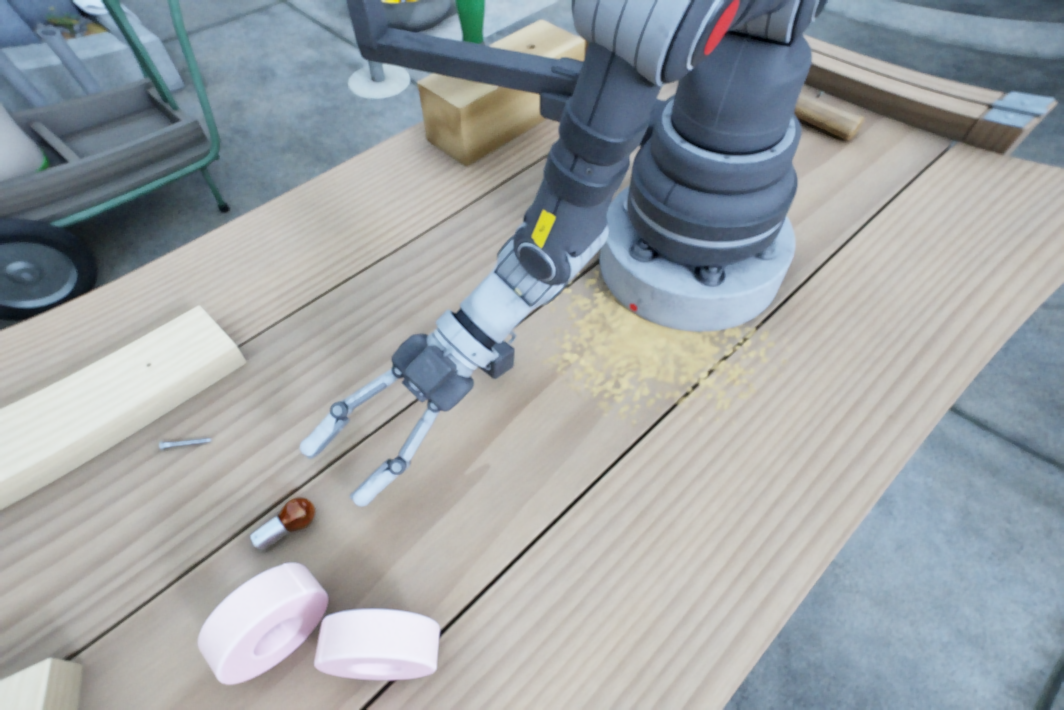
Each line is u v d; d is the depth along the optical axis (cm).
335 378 53.1
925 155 69.1
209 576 43.5
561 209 33.1
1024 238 61.2
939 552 120.4
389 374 43.0
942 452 132.6
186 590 43.0
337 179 68.7
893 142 70.7
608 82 27.4
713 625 41.0
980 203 64.3
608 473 47.5
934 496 126.9
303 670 39.9
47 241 146.8
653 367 53.1
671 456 48.2
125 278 60.3
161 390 49.7
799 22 38.4
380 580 43.1
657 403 51.0
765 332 55.2
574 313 56.9
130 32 153.0
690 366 53.2
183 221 179.1
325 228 64.1
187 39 147.2
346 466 48.2
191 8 250.2
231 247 62.6
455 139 68.1
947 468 130.5
